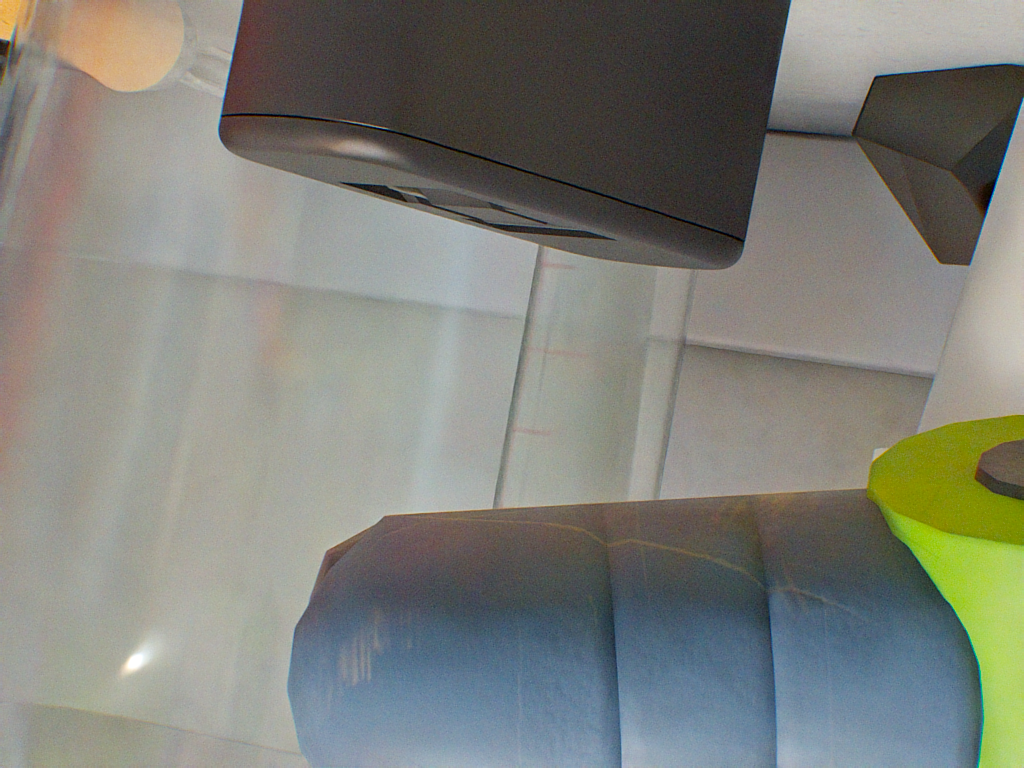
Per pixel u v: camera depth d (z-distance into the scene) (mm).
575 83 301
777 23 323
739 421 630
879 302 603
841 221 611
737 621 104
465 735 104
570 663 104
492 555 106
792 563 105
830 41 510
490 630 104
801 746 104
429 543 107
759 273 621
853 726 104
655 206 311
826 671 104
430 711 104
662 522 107
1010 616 103
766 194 624
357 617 106
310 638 107
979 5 455
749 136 321
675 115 312
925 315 596
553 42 298
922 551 105
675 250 316
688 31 312
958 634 104
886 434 608
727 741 104
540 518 108
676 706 104
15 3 529
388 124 286
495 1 292
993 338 302
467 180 293
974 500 106
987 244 310
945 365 310
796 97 578
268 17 295
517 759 104
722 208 319
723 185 318
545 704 104
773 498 109
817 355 610
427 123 288
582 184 303
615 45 304
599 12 302
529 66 296
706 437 635
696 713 104
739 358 633
